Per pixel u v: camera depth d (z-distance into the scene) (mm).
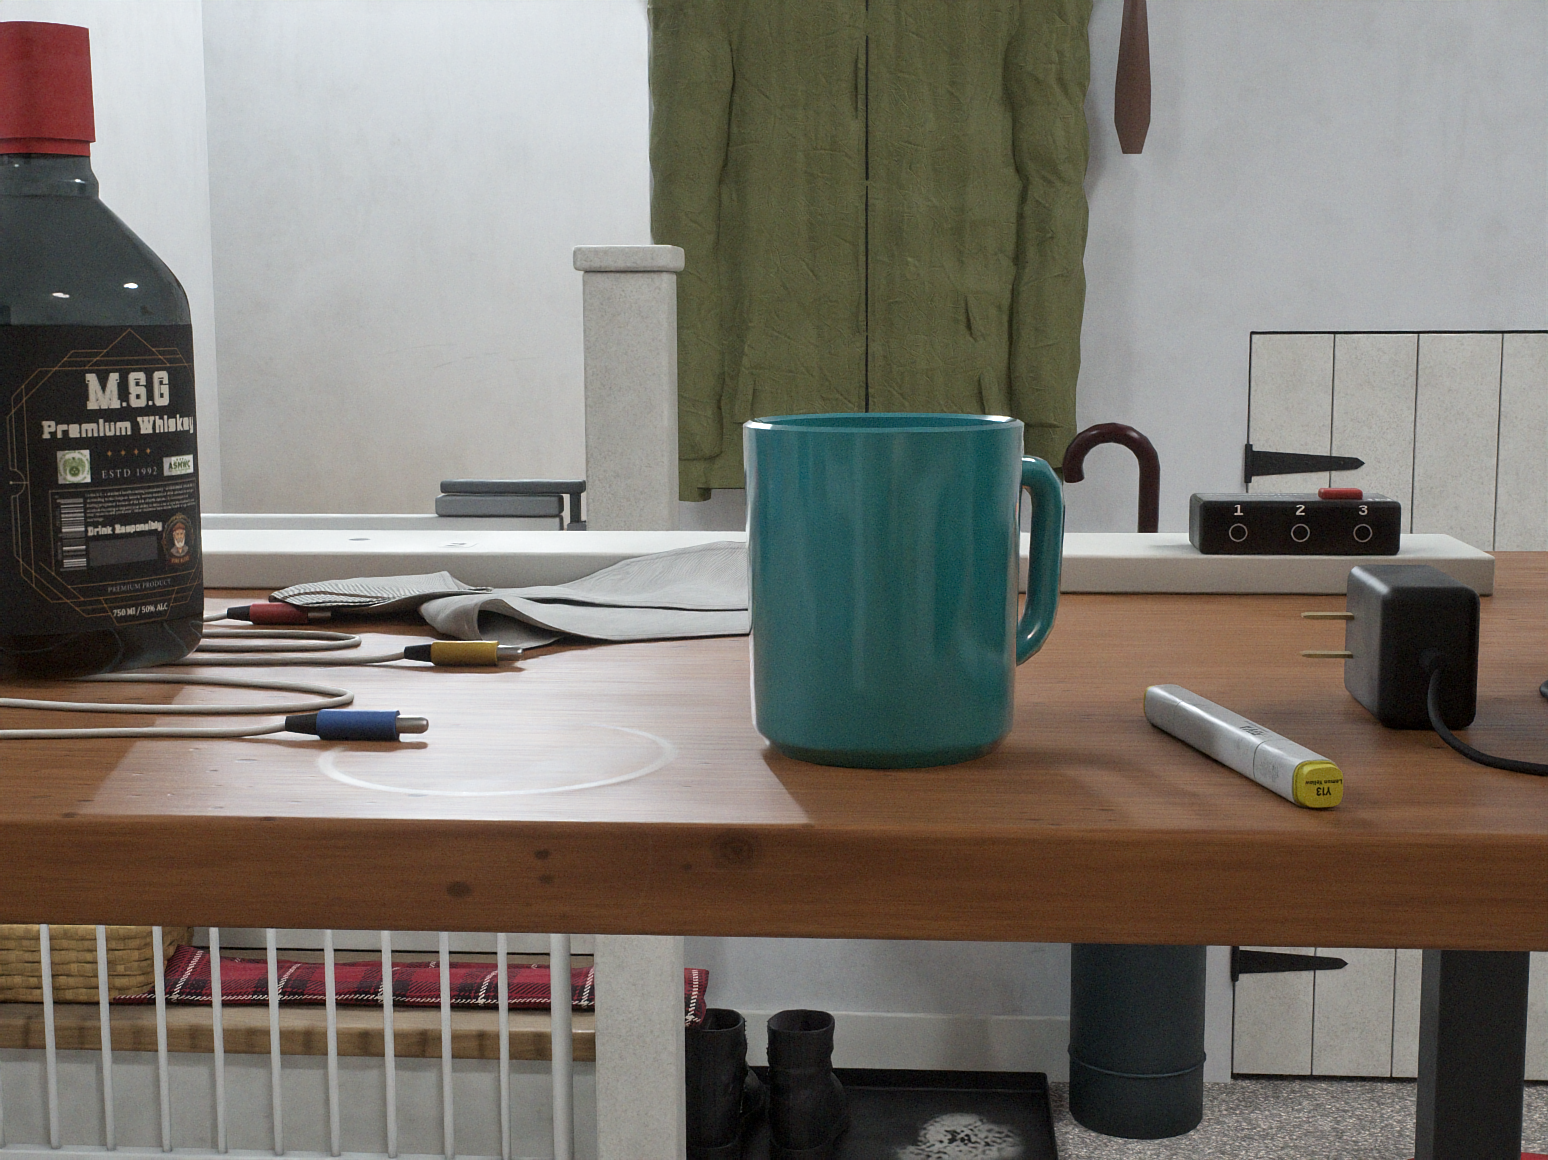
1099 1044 2515
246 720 669
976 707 597
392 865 541
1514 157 2510
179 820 545
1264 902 525
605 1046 2214
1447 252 2531
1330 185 2530
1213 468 2587
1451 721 642
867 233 2473
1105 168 2548
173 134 3471
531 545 986
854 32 2444
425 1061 2353
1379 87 2511
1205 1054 2565
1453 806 548
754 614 611
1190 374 2574
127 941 2380
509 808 551
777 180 2484
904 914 532
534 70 3571
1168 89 2529
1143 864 526
